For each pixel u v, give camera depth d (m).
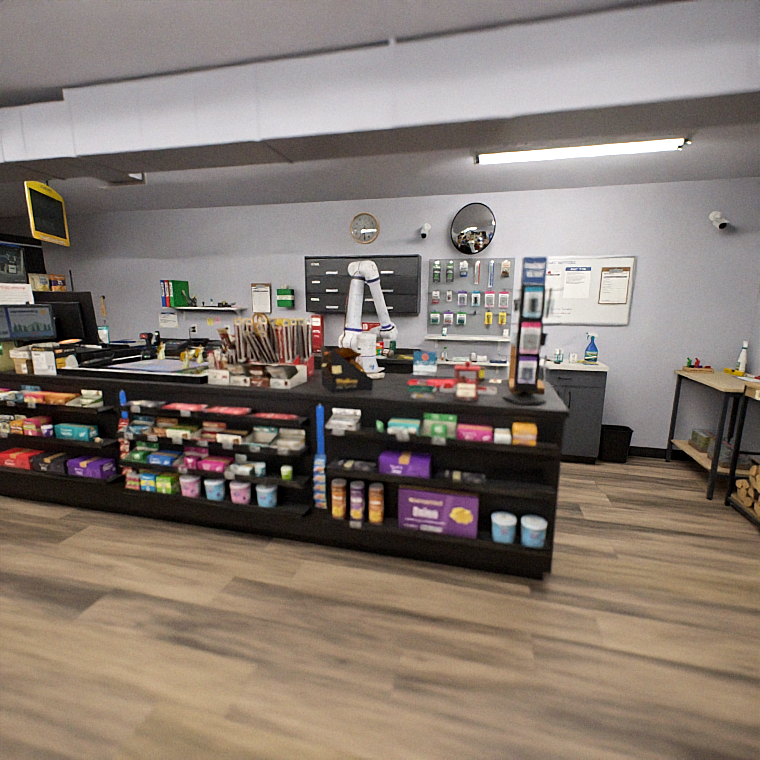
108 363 2.960
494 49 1.561
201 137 1.905
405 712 1.524
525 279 2.055
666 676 1.682
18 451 2.873
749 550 2.537
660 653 1.790
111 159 2.136
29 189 3.287
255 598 2.092
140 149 1.992
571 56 1.506
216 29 1.594
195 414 2.381
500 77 1.572
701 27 1.405
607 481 3.478
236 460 2.516
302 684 1.630
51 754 1.385
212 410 2.367
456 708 1.540
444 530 2.155
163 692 1.597
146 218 4.902
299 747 1.404
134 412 2.646
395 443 2.248
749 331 3.642
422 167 3.211
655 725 1.490
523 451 1.959
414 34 1.611
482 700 1.571
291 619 1.957
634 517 2.904
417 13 1.495
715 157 2.975
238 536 2.633
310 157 2.069
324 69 1.721
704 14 1.397
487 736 1.444
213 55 1.763
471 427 2.068
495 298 4.093
